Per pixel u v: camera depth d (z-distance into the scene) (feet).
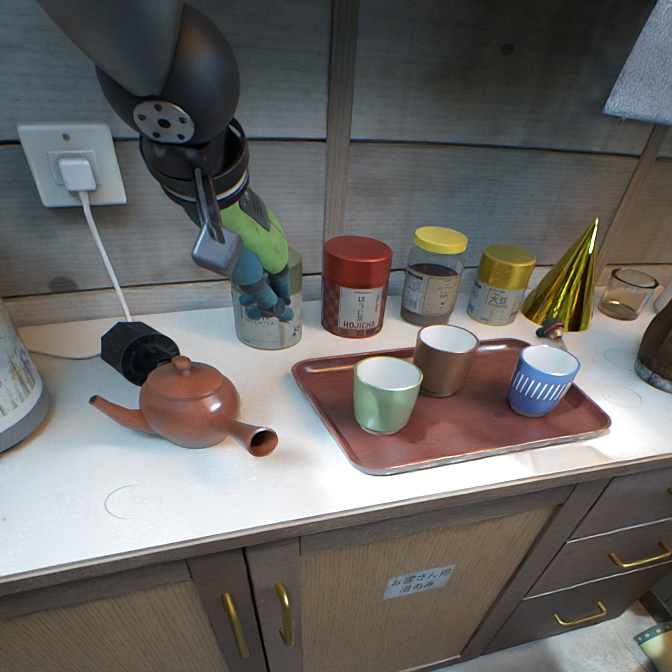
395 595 2.671
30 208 1.847
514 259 2.358
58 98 1.598
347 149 2.016
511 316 2.599
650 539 3.129
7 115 1.591
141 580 1.808
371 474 1.892
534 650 4.572
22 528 1.615
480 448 2.049
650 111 1.623
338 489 1.860
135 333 1.873
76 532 1.631
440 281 2.306
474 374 2.331
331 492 1.848
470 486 1.947
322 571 2.217
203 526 1.701
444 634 3.468
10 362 1.608
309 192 2.130
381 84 1.858
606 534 2.832
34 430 1.857
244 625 2.365
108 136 1.680
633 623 4.856
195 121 0.909
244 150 1.077
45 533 1.615
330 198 2.167
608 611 4.282
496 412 2.192
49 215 1.889
